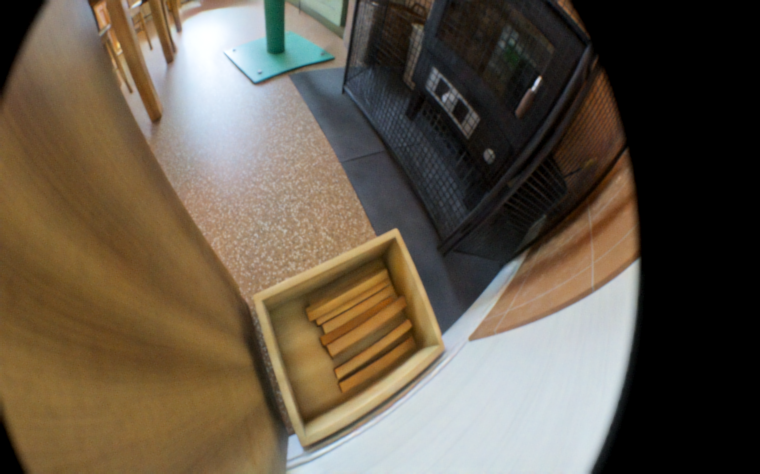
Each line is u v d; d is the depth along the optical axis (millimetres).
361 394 338
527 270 304
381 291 414
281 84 733
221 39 963
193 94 718
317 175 571
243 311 365
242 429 154
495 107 321
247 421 176
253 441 166
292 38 913
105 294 55
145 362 69
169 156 587
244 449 138
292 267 479
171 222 144
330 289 429
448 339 381
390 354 375
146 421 54
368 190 558
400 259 386
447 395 215
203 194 536
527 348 141
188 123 645
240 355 245
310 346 390
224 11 1299
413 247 507
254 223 511
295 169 574
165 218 134
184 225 175
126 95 790
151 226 109
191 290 155
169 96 727
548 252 248
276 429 280
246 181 554
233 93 708
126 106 83
